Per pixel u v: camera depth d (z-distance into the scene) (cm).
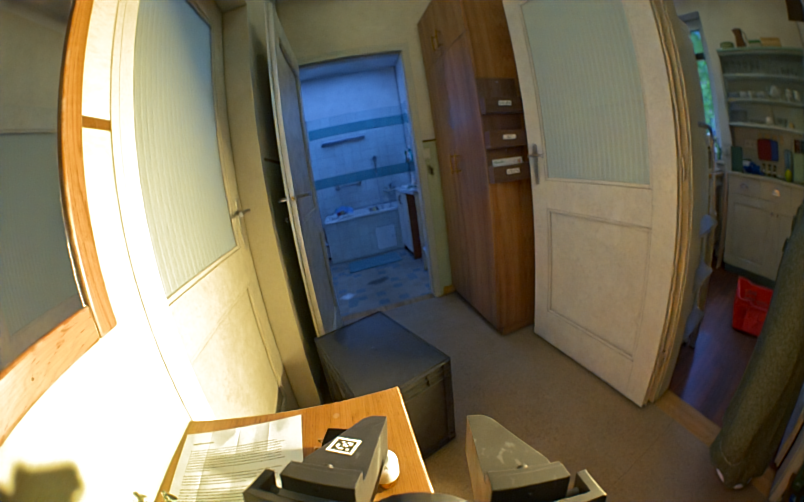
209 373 68.1
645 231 88.5
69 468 8.8
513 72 150.5
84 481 10.1
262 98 131.5
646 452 70.5
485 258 182.7
